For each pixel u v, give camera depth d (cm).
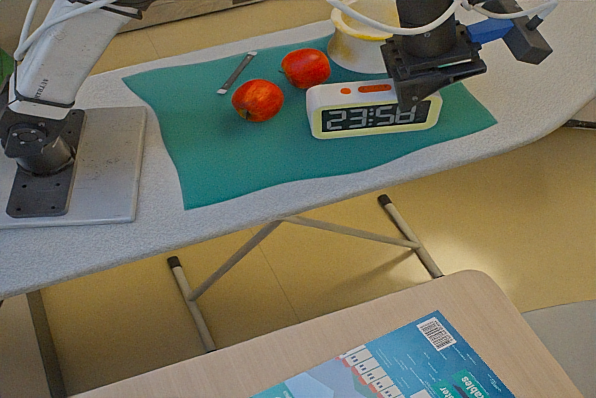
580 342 99.8
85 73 55.8
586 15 89.4
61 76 55.4
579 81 80.7
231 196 70.2
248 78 82.5
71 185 69.5
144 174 72.7
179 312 149.6
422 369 69.6
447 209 166.6
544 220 163.4
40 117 59.4
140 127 75.7
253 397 68.2
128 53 211.2
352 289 152.3
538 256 156.6
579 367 97.0
